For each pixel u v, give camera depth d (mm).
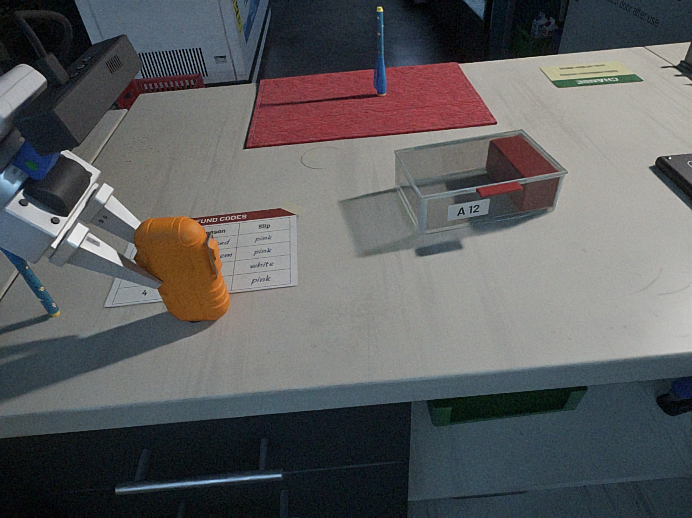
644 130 709
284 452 530
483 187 529
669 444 755
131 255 573
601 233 542
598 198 592
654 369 427
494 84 874
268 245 568
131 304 511
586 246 528
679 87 809
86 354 464
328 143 750
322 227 589
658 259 504
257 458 536
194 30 2723
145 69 2850
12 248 374
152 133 824
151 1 2614
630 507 1053
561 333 441
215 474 480
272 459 539
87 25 2675
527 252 527
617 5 1501
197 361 448
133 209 650
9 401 429
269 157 731
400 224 582
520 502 1078
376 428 507
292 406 433
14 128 362
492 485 728
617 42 1520
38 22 4747
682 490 1072
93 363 455
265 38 3932
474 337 445
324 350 446
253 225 600
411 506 1088
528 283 492
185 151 765
